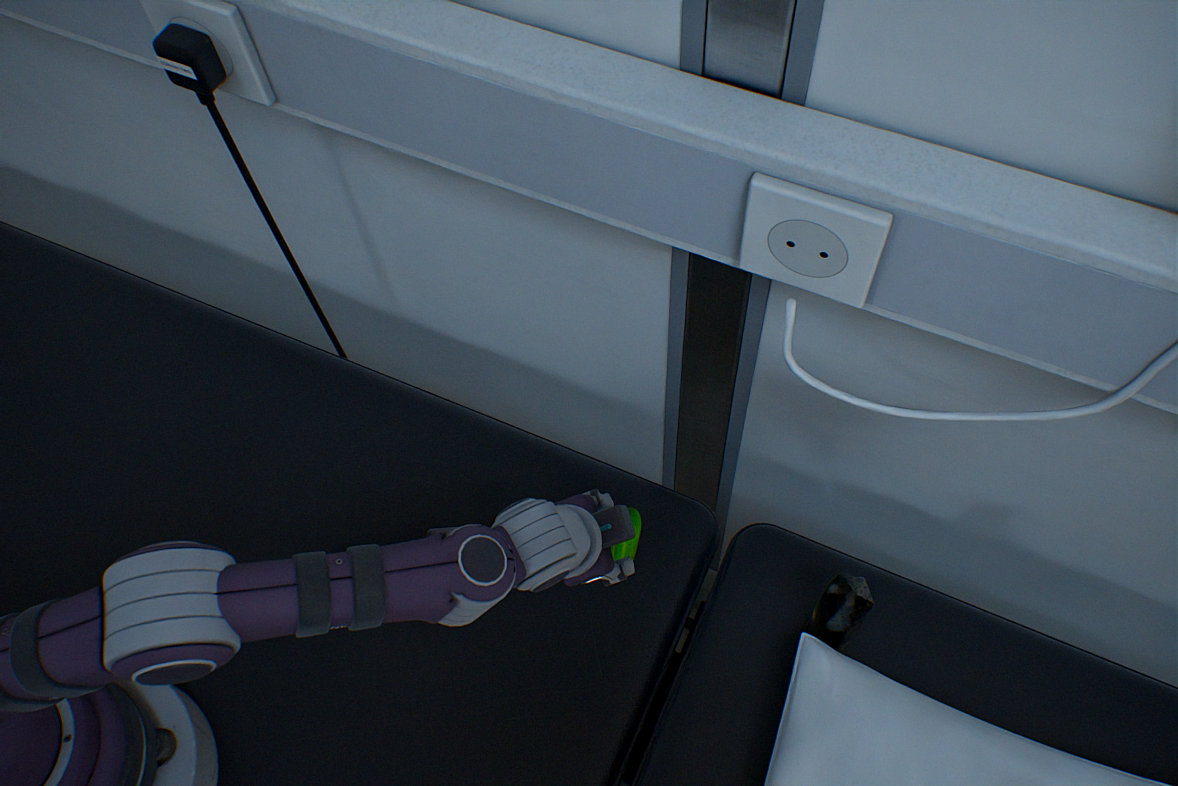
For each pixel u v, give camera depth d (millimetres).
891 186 560
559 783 750
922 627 787
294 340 969
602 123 614
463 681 790
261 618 486
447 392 1196
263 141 907
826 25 550
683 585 827
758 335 812
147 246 1226
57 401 934
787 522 1081
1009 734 696
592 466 882
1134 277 535
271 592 488
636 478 881
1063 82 517
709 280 777
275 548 854
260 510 872
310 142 874
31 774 602
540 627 809
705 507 870
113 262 1321
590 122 618
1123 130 524
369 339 1167
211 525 866
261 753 770
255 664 805
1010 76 527
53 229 1317
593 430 1105
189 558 477
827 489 981
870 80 567
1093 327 576
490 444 896
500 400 1148
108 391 938
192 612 467
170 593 466
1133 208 545
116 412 926
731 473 1037
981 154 575
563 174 671
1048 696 758
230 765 767
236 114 890
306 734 776
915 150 572
